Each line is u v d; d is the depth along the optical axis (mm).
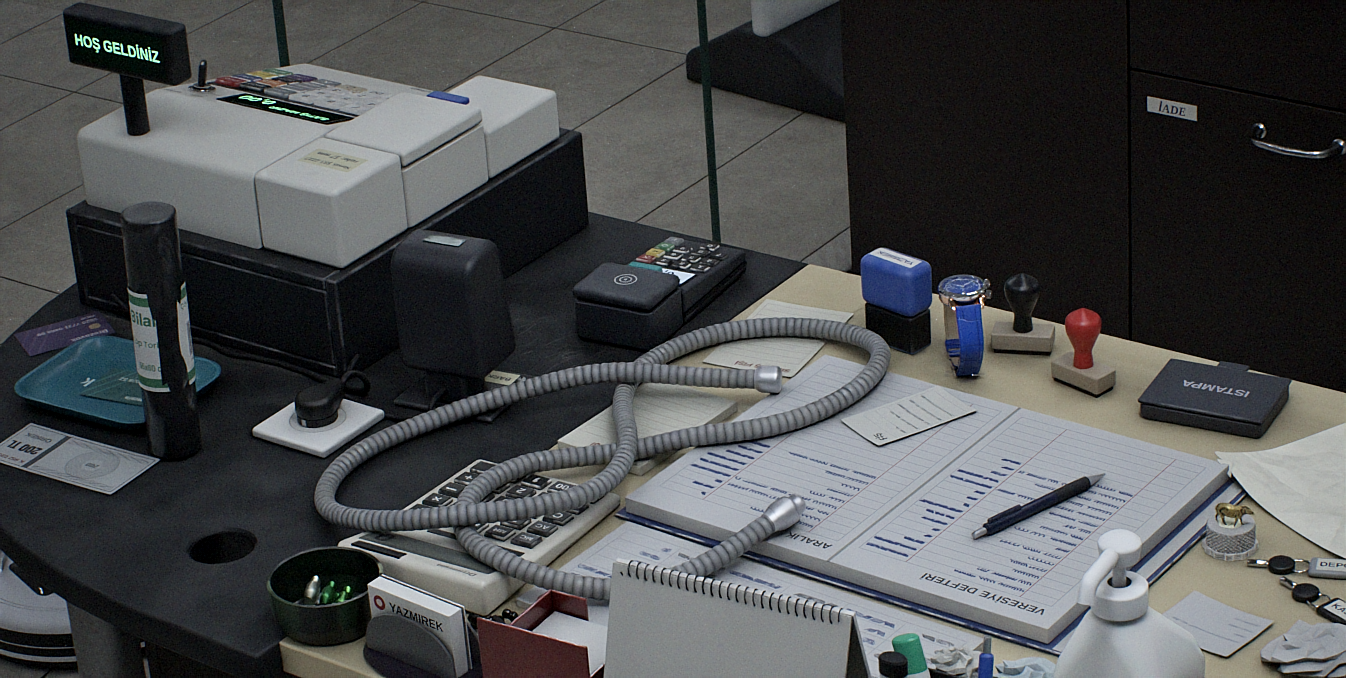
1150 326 4254
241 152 2959
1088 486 2626
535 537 2611
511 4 5853
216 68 5675
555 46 5657
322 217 2884
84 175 3053
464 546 2584
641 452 2731
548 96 3098
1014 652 2457
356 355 2920
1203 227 4142
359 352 2929
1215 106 4056
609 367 2822
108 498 2759
